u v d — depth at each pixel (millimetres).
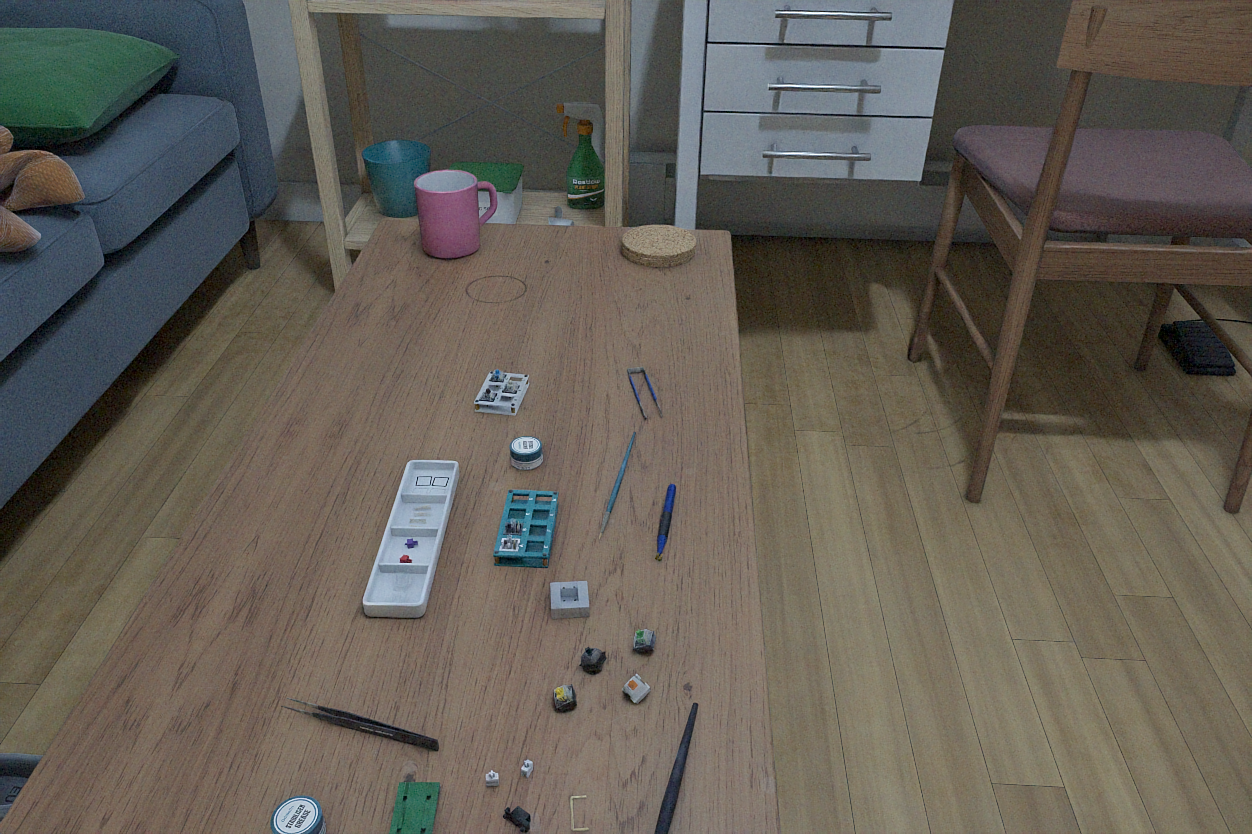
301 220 2493
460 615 808
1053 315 2130
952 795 1162
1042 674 1314
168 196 1695
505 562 857
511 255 1363
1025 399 1858
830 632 1371
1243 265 1416
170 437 1728
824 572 1469
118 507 1572
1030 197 1475
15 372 1361
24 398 1381
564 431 1022
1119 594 1438
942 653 1342
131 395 1835
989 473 1671
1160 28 1191
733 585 840
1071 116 1288
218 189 1949
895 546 1517
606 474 964
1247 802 1159
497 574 848
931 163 2319
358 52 2119
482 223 1387
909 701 1274
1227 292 2228
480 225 1387
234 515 907
